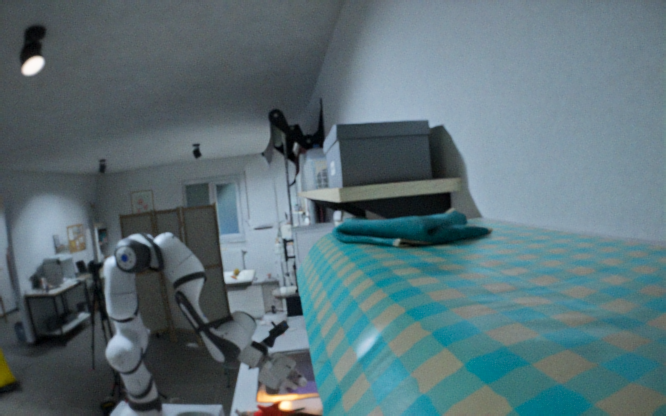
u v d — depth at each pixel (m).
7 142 2.550
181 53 1.848
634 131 0.287
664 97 0.237
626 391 0.078
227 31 1.688
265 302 6.270
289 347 1.995
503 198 0.569
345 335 0.234
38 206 4.645
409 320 0.190
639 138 0.282
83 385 3.074
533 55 0.431
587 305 0.166
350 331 0.231
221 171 7.343
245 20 1.599
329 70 2.167
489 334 0.147
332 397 0.192
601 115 0.332
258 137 5.342
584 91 0.352
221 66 2.194
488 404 0.104
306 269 0.510
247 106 3.382
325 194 0.874
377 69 1.182
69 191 5.750
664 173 0.255
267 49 2.031
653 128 0.260
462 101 0.661
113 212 7.037
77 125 2.776
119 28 1.355
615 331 0.124
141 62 1.831
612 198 0.334
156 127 3.603
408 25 0.856
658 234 0.269
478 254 0.336
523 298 0.191
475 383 0.117
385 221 0.444
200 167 7.276
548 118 0.429
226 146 5.818
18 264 3.934
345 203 1.595
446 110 0.735
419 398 0.130
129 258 1.004
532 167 0.482
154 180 7.145
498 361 0.124
